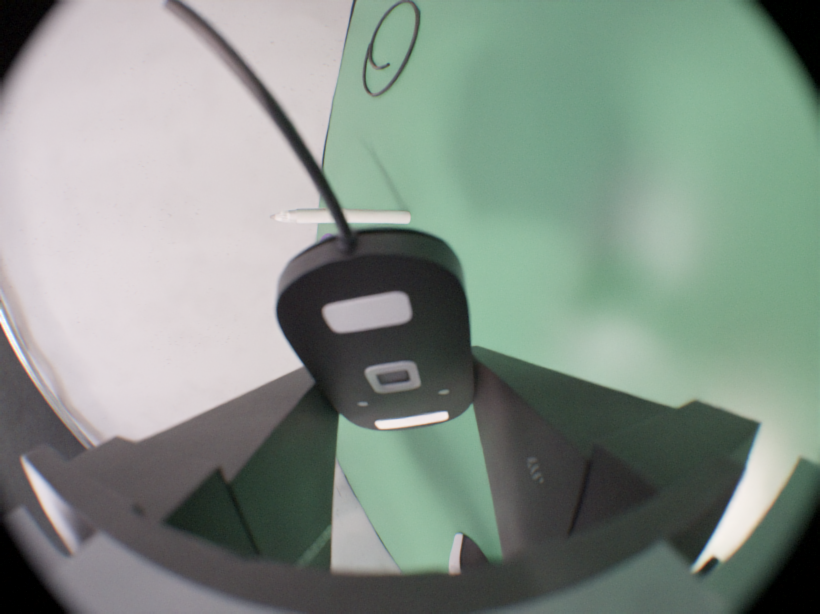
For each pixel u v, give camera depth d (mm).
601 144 109
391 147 273
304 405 59
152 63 199
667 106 72
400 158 263
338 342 54
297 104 384
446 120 200
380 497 460
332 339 53
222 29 234
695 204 76
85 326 317
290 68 334
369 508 544
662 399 97
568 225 136
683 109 65
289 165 447
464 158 193
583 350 138
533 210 154
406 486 354
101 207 267
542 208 148
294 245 537
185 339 496
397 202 278
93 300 318
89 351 343
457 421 241
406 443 332
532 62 125
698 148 66
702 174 69
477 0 136
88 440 373
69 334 292
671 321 94
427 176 232
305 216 206
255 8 240
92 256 285
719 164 60
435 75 198
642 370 108
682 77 58
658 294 99
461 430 238
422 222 248
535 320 164
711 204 69
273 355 647
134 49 163
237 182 407
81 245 260
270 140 402
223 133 347
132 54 166
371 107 299
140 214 322
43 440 461
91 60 118
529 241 160
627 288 113
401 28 222
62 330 277
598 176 115
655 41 60
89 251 276
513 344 181
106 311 343
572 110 116
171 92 251
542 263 155
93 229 269
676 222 86
